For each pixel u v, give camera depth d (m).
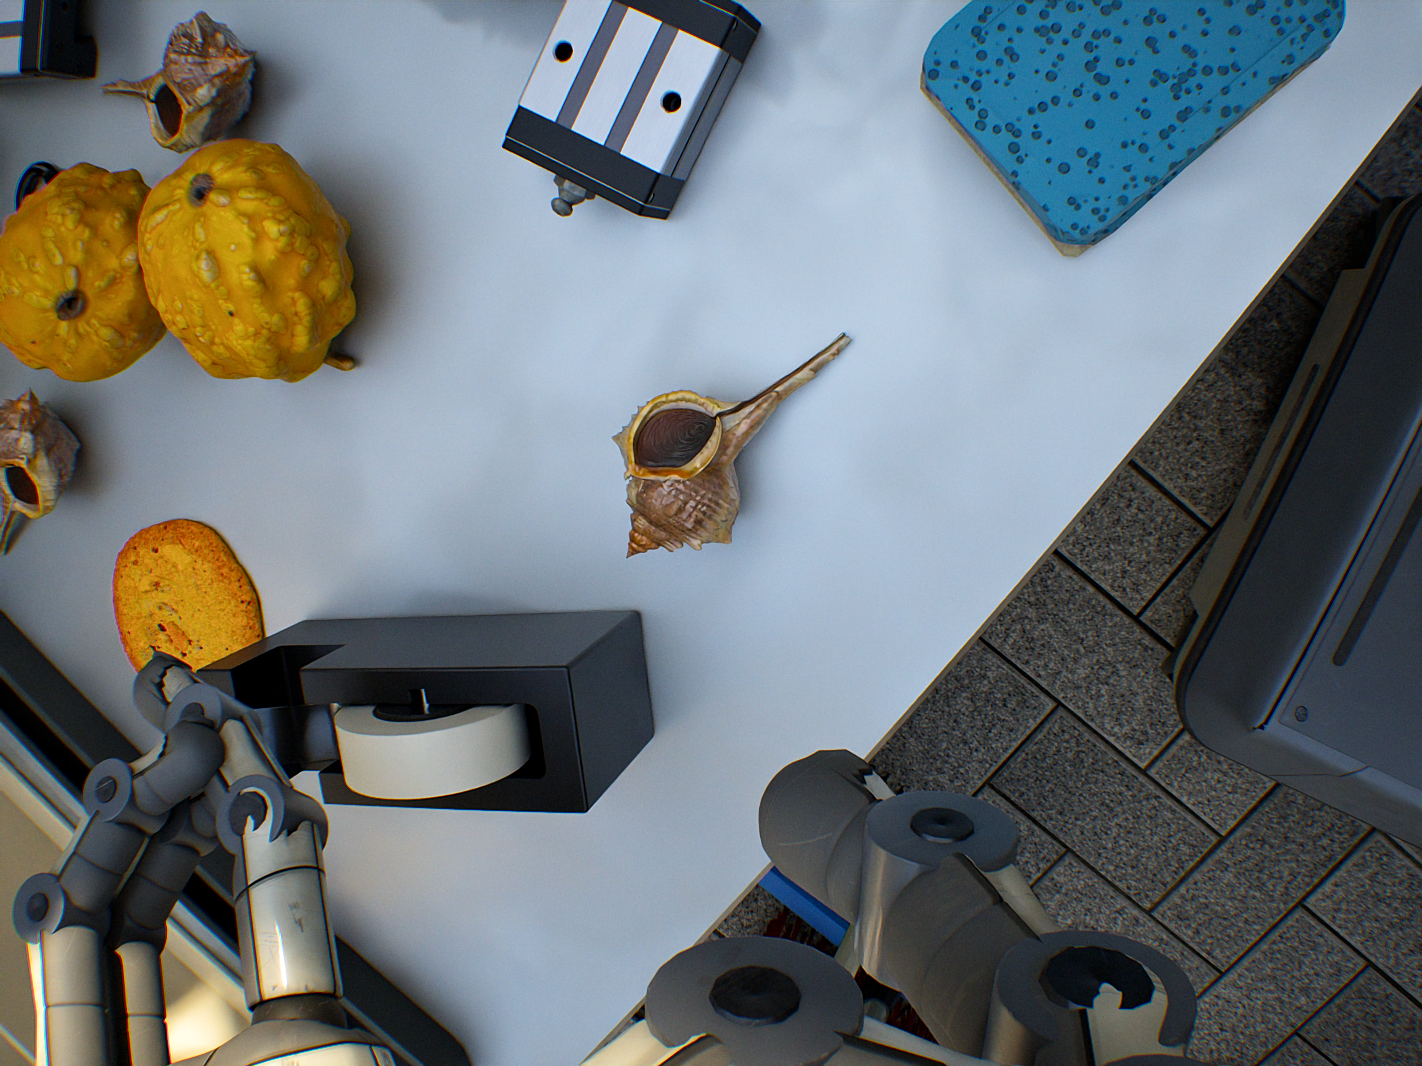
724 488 0.339
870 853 0.141
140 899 0.289
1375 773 0.843
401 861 0.422
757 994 0.095
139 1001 0.279
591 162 0.328
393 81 0.365
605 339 0.365
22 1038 0.350
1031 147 0.285
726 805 0.385
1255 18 0.265
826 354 0.343
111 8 0.386
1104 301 0.327
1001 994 0.111
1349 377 0.849
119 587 0.423
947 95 0.289
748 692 0.376
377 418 0.389
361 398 0.389
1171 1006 0.108
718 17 0.312
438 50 0.359
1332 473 0.847
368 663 0.343
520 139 0.332
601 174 0.328
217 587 0.411
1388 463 0.803
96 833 0.272
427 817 0.415
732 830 0.387
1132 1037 0.103
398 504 0.393
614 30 0.320
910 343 0.343
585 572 0.381
